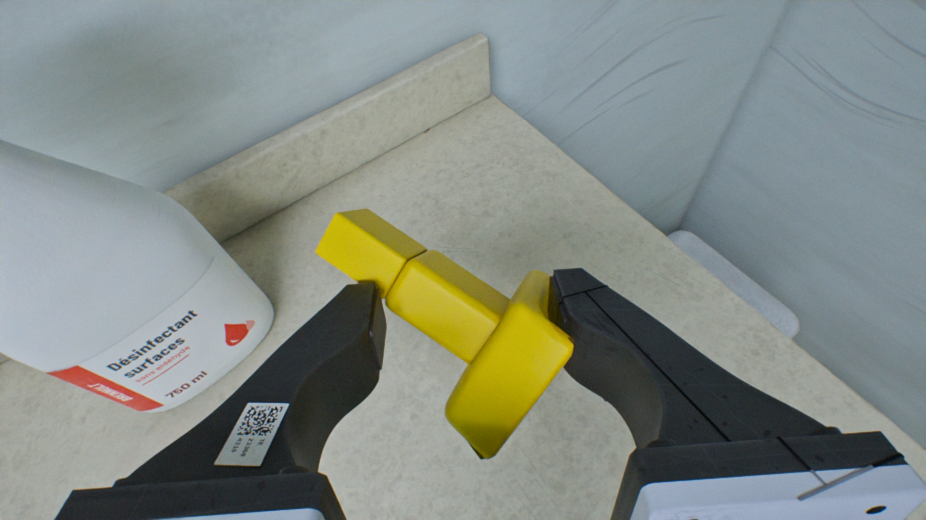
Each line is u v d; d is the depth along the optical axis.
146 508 0.075
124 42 0.274
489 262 0.358
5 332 0.216
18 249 0.199
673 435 0.091
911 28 0.630
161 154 0.330
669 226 1.171
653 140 0.781
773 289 1.069
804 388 0.292
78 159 0.301
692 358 0.107
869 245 0.834
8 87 0.258
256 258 0.379
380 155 0.426
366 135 0.401
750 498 0.071
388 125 0.407
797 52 0.762
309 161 0.385
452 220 0.382
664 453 0.078
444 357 0.322
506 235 0.370
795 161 0.864
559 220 0.374
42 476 0.302
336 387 0.120
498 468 0.282
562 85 0.540
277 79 0.342
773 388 0.293
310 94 0.365
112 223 0.221
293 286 0.362
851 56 0.704
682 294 0.331
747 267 1.099
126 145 0.312
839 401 0.286
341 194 0.407
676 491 0.073
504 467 0.282
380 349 0.134
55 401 0.328
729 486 0.073
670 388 0.100
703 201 1.102
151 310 0.252
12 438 0.317
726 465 0.076
